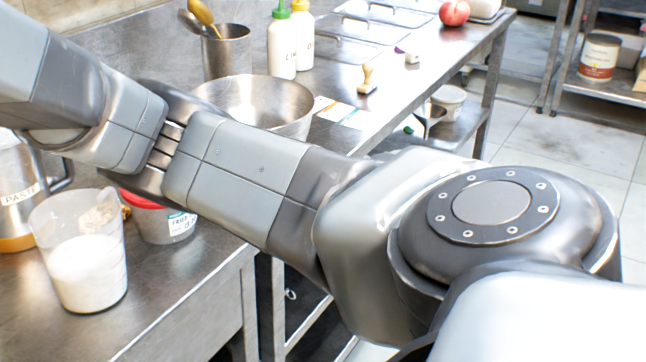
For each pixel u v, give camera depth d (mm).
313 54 1586
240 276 1017
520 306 172
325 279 371
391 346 364
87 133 418
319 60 1649
